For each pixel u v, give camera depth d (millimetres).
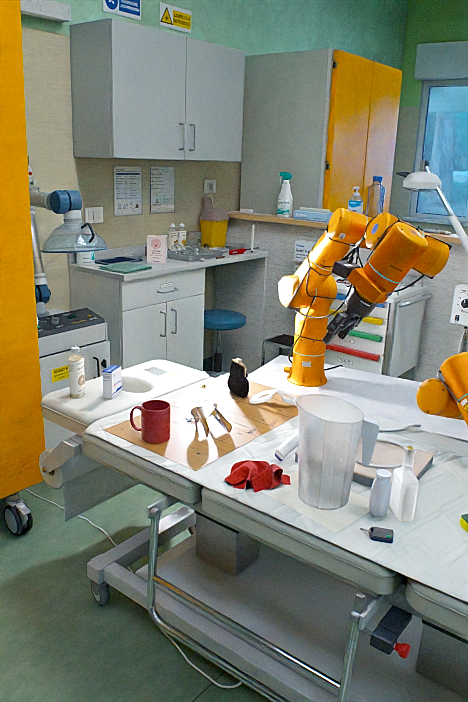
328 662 1562
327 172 3675
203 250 3656
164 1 3301
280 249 3794
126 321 3030
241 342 4131
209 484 1471
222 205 4063
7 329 2157
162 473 1548
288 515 1351
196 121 3266
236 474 1478
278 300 3888
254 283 3954
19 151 2043
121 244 3444
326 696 1501
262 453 1634
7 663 1777
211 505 1458
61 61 2889
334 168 3691
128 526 2487
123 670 1775
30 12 2624
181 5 3403
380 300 1531
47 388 2646
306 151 3719
